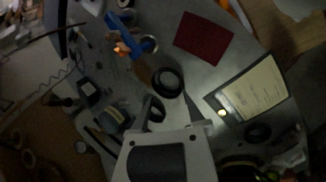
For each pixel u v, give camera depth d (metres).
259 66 0.145
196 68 0.209
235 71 0.175
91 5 0.225
